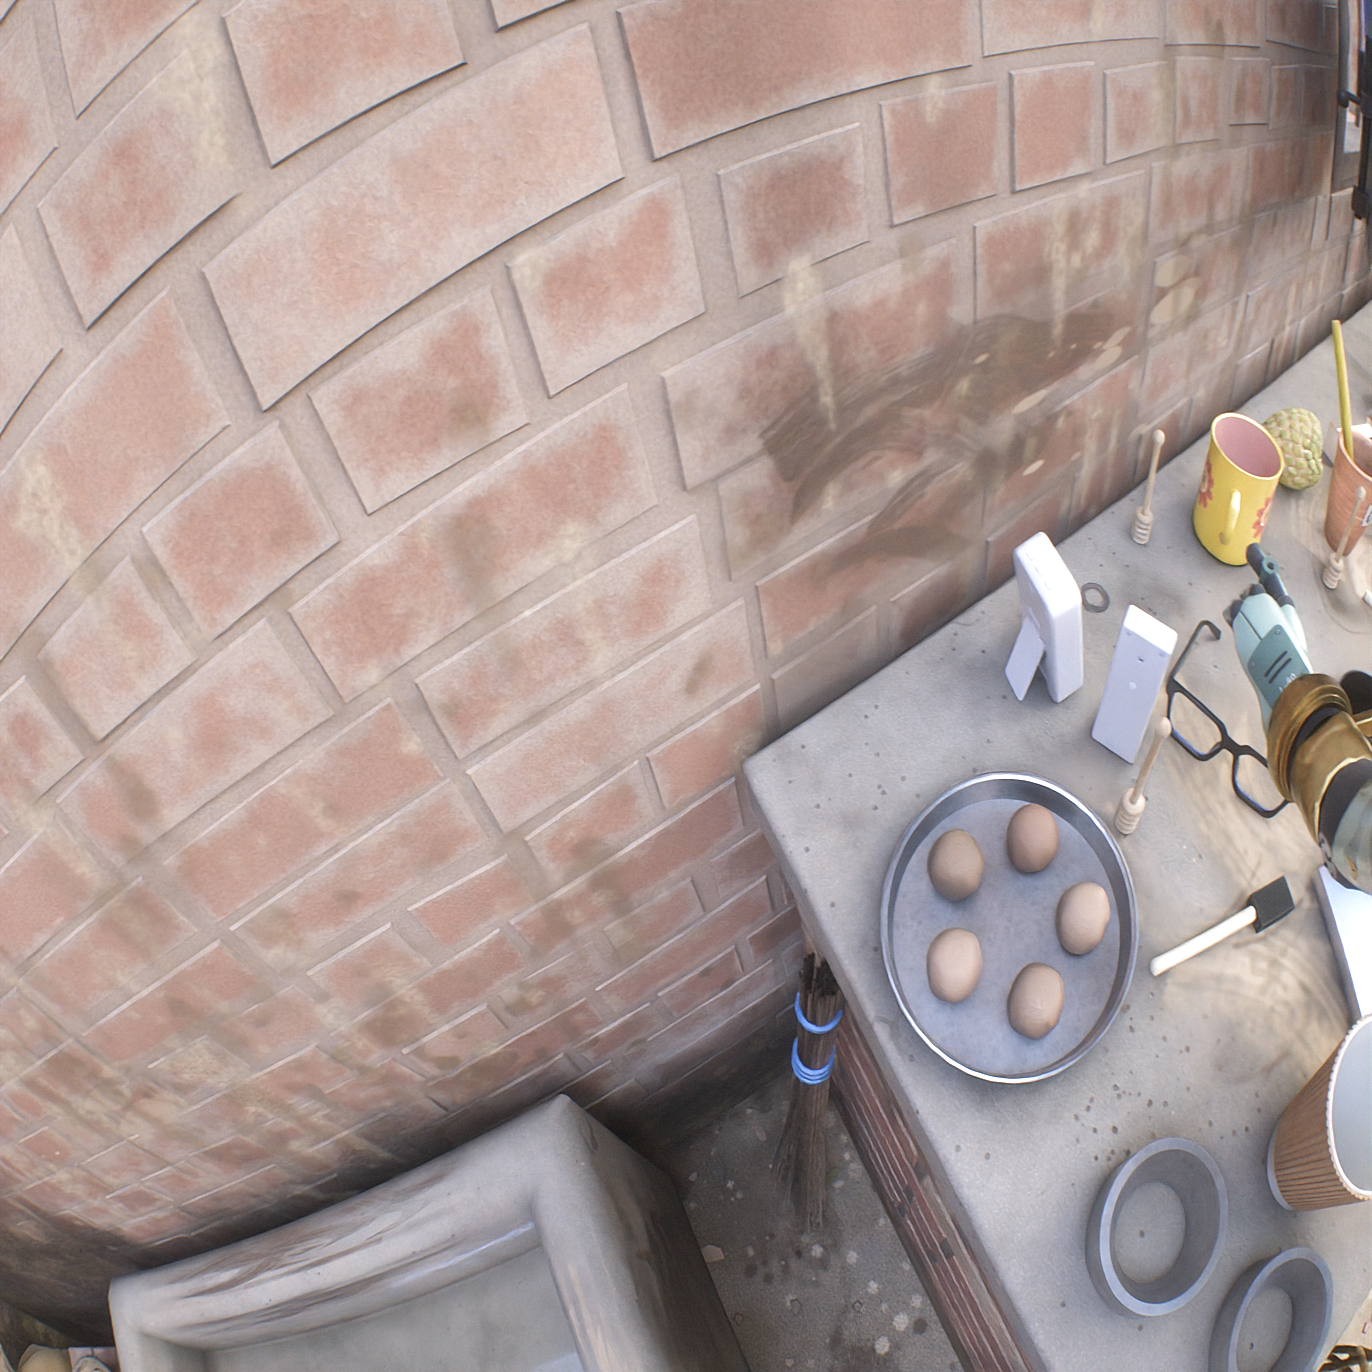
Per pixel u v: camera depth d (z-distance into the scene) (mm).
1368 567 561
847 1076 918
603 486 448
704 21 312
